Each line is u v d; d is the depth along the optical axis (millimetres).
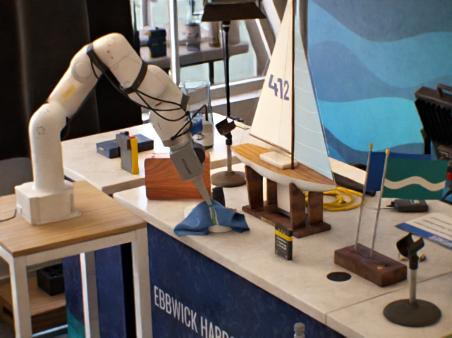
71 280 3984
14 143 4345
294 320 2888
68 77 3195
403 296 2756
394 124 4413
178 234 3163
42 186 3157
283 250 2980
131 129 4092
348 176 3558
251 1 4253
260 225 3201
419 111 3597
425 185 2835
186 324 3360
